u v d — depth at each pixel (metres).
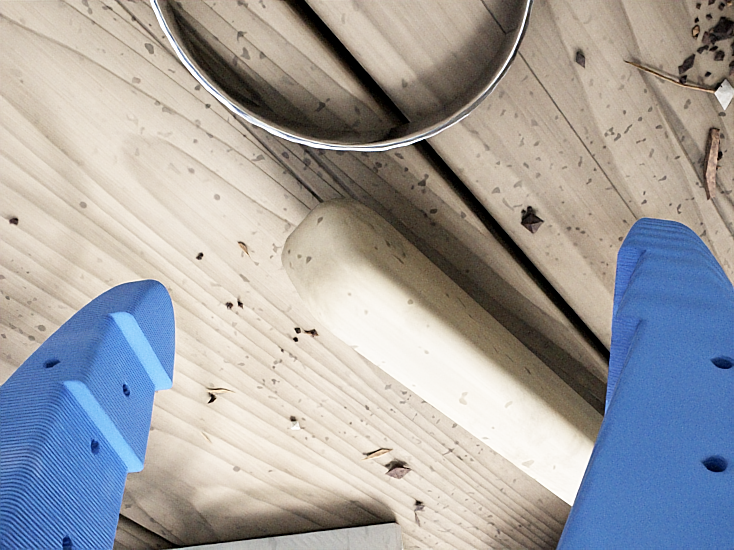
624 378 0.058
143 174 0.142
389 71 0.134
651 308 0.062
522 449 0.155
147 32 0.127
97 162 0.140
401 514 0.209
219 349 0.169
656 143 0.146
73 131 0.136
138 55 0.129
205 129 0.138
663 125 0.143
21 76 0.130
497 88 0.137
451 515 0.210
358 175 0.145
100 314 0.076
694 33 0.133
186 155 0.141
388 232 0.141
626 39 0.133
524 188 0.150
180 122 0.137
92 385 0.070
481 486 0.204
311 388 0.178
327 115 0.138
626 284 0.072
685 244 0.069
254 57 0.131
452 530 0.215
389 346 0.135
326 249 0.128
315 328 0.167
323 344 0.170
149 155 0.140
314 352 0.171
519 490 0.206
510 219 0.154
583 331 0.180
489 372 0.142
